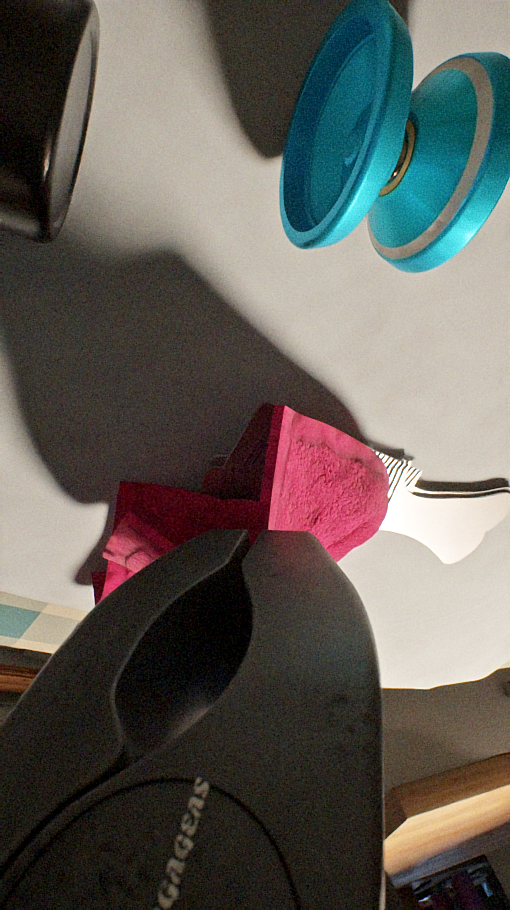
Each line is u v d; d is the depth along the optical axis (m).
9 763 0.070
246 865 0.055
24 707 0.079
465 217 0.117
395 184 0.125
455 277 0.189
